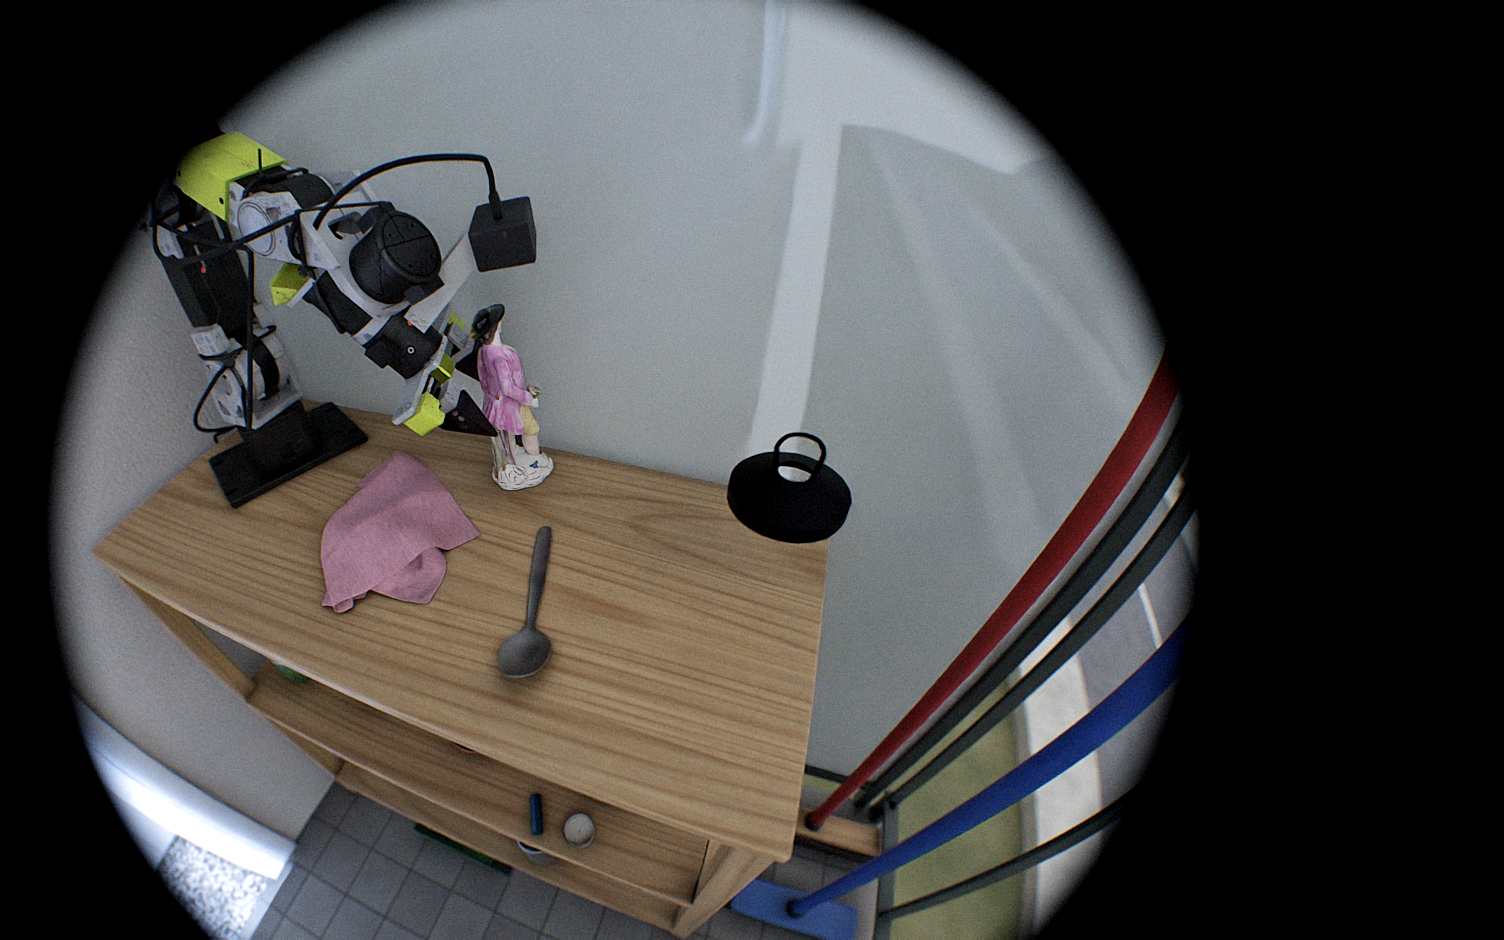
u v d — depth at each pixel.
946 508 0.503
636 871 0.582
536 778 0.663
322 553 0.482
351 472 0.588
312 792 1.020
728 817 0.323
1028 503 0.464
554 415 0.602
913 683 0.709
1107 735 0.268
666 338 0.487
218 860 0.937
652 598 0.451
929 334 0.399
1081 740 0.285
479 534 0.510
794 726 0.366
